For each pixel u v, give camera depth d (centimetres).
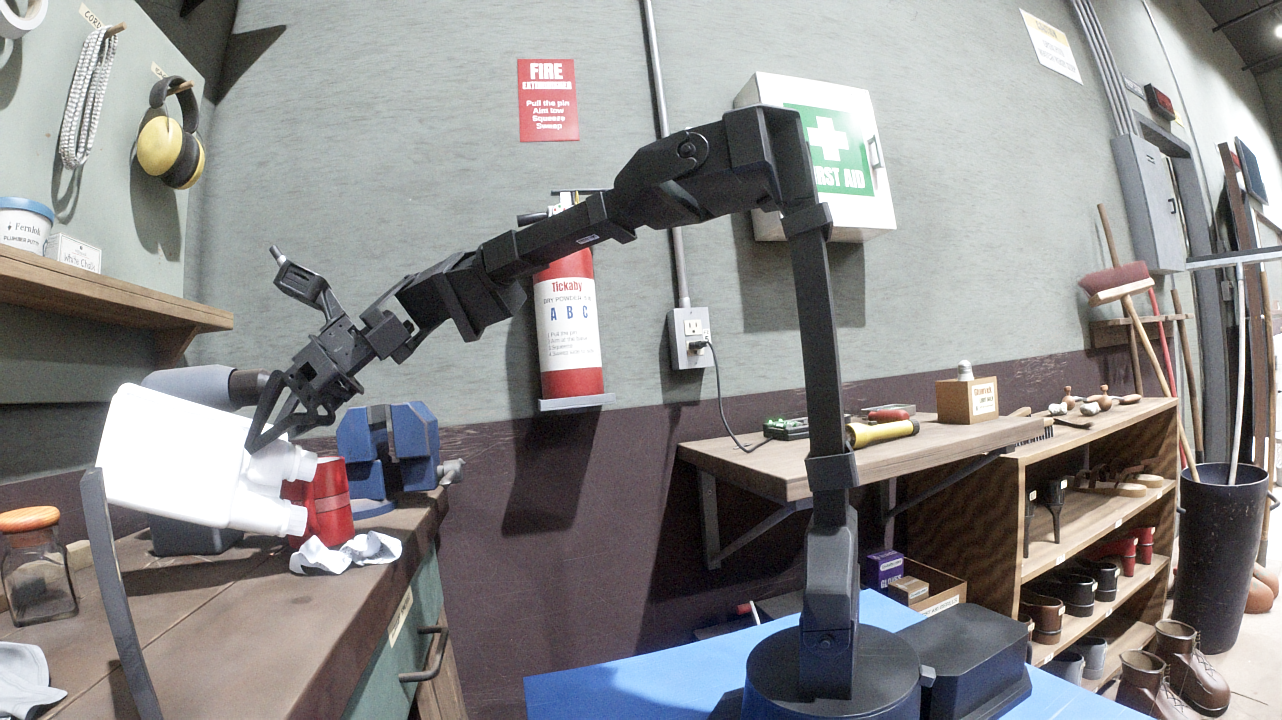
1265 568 98.7
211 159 78.1
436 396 88.0
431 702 71.2
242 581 36.9
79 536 41.0
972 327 118.3
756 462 69.4
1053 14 145.1
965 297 118.1
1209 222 181.2
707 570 98.2
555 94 94.8
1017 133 129.1
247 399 47.6
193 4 60.0
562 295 82.1
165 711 16.9
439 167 89.3
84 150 42.2
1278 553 102.2
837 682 26.1
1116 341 136.2
